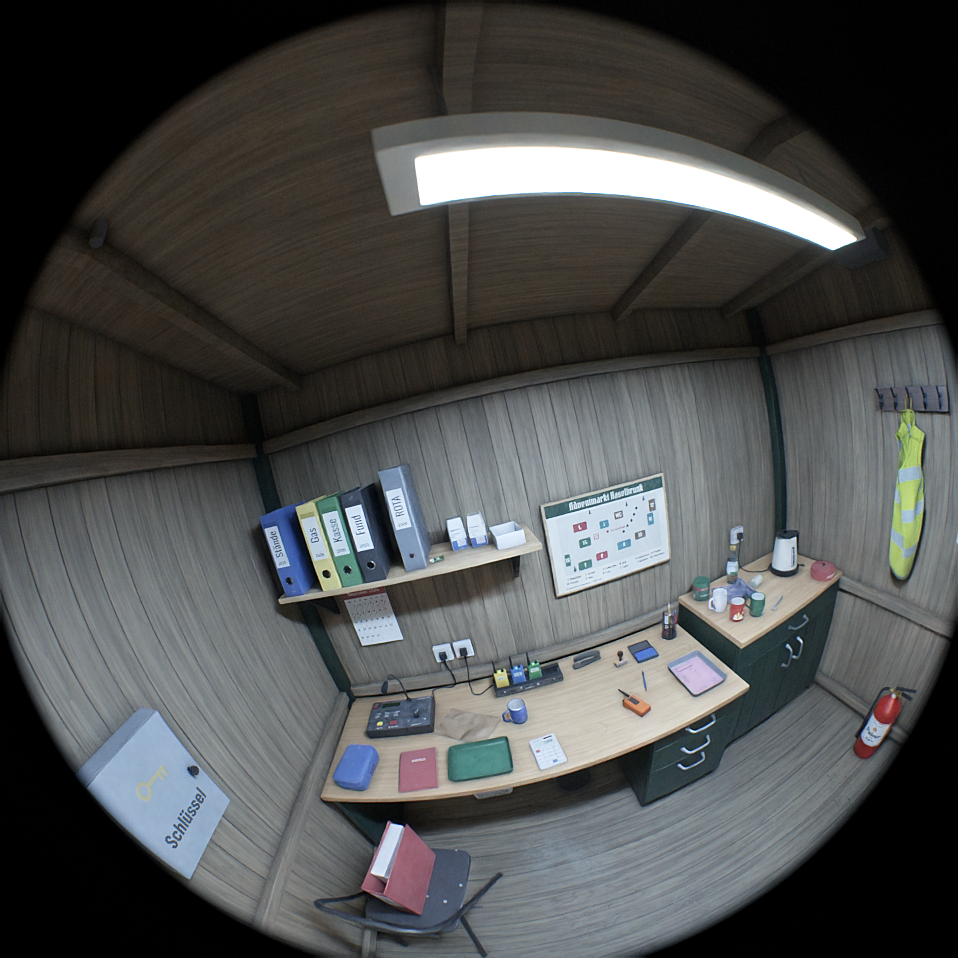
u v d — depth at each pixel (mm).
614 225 730
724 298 1243
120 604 470
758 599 1150
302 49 123
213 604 830
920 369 468
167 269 431
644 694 1122
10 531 192
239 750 660
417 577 1110
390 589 1446
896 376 608
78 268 217
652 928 386
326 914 443
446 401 1318
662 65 185
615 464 1441
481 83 274
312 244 593
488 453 1394
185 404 855
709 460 1476
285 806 693
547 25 142
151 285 416
